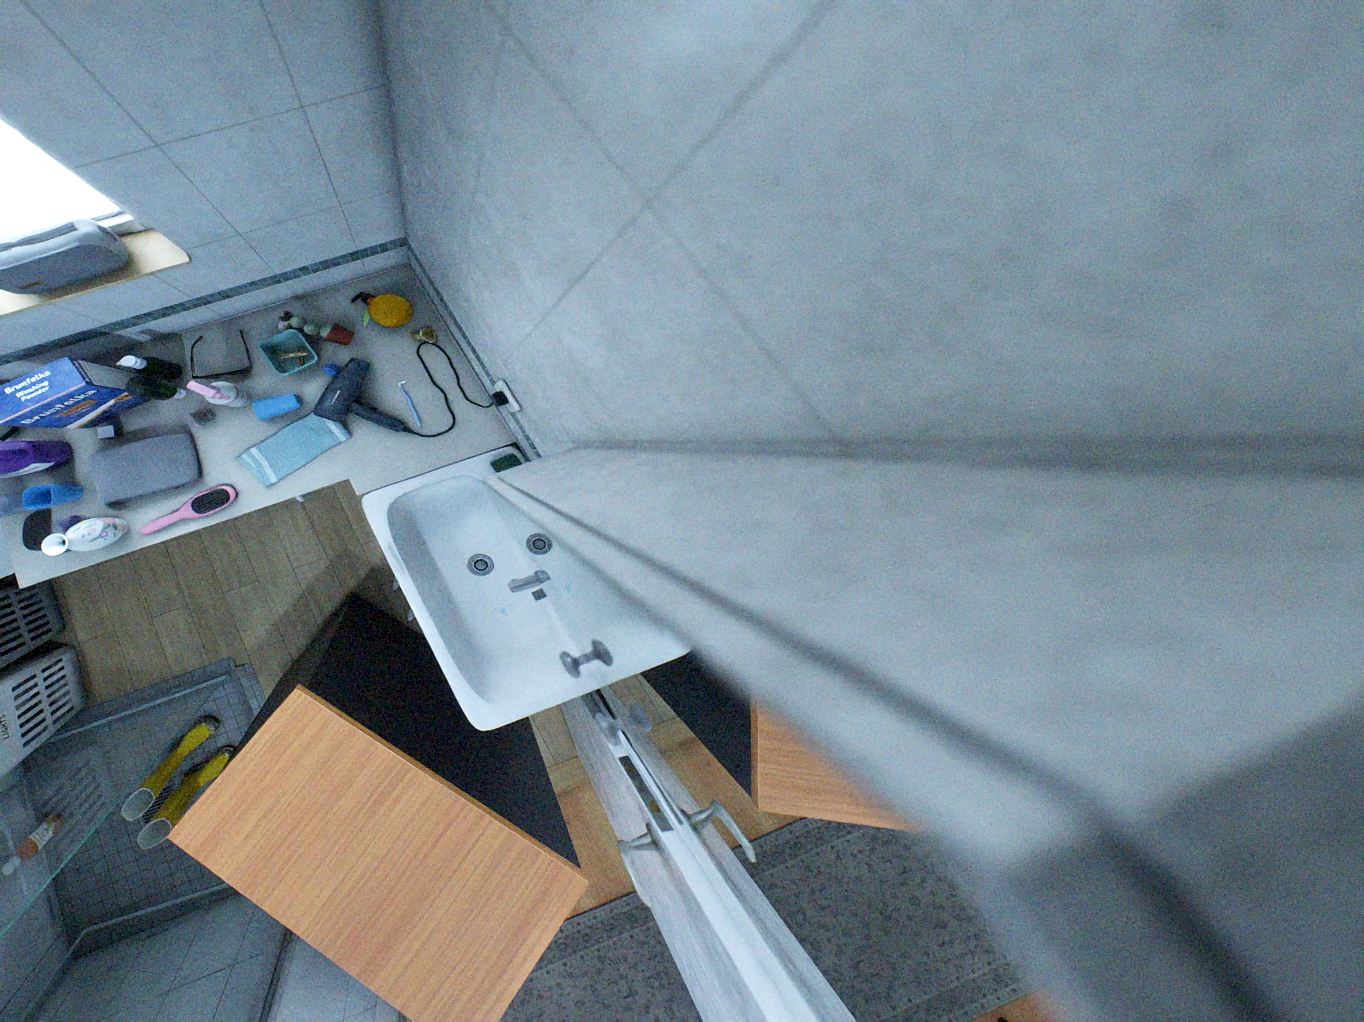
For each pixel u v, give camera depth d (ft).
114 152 1.846
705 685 0.411
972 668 0.277
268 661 5.654
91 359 3.694
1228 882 0.181
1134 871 0.200
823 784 0.282
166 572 5.938
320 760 3.394
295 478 3.441
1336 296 0.305
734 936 1.816
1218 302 0.348
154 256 2.715
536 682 3.182
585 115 0.895
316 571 5.928
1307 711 0.201
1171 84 0.320
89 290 2.667
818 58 0.501
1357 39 0.262
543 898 3.168
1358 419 0.321
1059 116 0.372
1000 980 0.211
